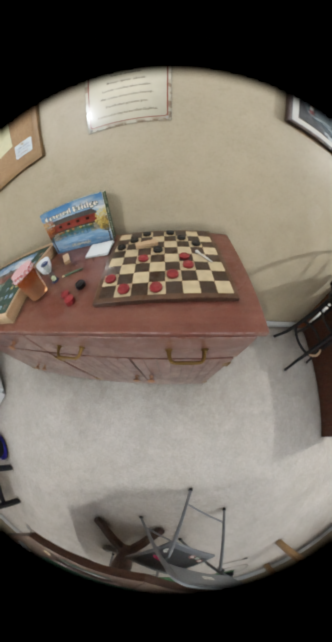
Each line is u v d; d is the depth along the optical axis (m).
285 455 0.705
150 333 0.322
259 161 0.238
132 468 0.733
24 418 0.792
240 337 0.334
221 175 0.329
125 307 0.354
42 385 0.978
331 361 0.828
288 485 0.535
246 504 0.521
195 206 0.460
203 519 0.483
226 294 0.355
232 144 0.204
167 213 0.491
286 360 1.109
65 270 0.444
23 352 0.511
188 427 0.896
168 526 0.449
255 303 0.364
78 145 0.163
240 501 0.549
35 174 0.188
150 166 0.309
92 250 0.479
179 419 0.924
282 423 0.851
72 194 0.346
